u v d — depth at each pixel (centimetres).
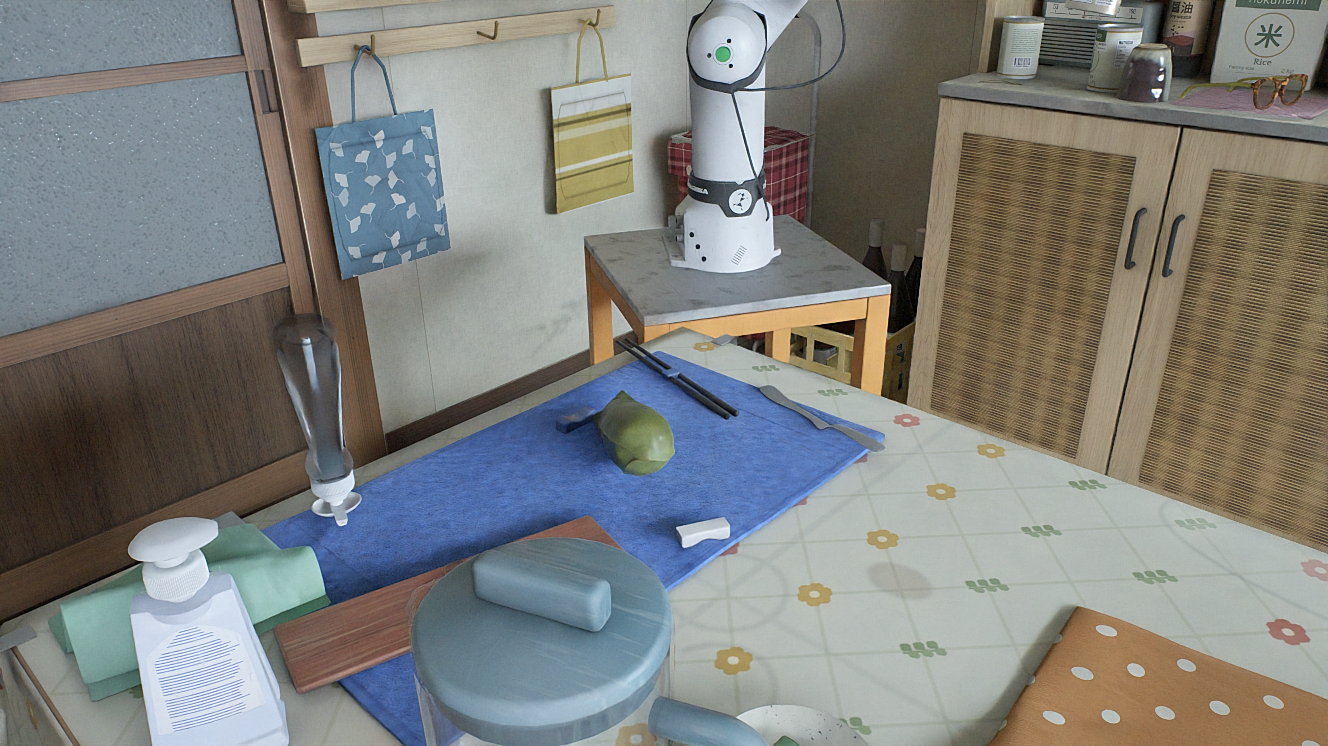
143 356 183.4
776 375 106.0
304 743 60.1
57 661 67.0
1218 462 175.5
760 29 132.9
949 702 62.3
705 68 131.3
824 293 141.0
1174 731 59.1
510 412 99.2
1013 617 69.6
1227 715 60.1
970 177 190.5
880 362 149.2
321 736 60.6
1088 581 73.2
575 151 236.7
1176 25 184.2
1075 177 176.3
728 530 77.6
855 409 98.6
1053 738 58.4
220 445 200.1
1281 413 165.4
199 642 54.9
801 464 88.3
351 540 78.7
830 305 142.3
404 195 204.2
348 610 69.2
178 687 55.2
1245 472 172.8
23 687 68.3
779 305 139.6
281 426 209.1
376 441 225.1
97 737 60.8
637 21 246.1
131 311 178.4
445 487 85.7
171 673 54.8
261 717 58.0
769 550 77.3
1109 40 172.2
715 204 146.2
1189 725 59.5
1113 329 181.1
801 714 59.6
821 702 62.5
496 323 241.4
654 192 269.5
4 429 169.6
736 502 82.8
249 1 177.4
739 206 145.7
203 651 55.2
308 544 78.3
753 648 67.1
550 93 232.5
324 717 62.0
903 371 236.2
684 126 270.5
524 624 32.4
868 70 245.6
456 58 210.8
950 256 199.3
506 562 33.0
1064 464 88.4
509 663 30.9
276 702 58.6
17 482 173.7
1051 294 186.9
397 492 85.1
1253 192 157.3
